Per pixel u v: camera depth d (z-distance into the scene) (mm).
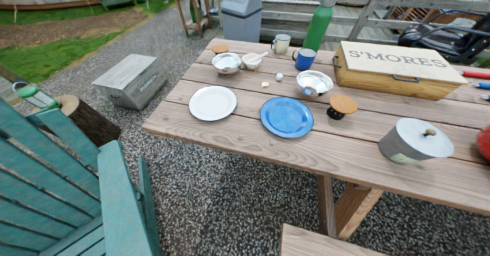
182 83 692
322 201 723
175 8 3608
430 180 417
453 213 994
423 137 386
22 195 586
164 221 988
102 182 600
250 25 1703
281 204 1039
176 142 1351
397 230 943
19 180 569
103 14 3423
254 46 896
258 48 881
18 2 3519
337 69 698
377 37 2547
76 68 2095
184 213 1014
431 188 404
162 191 1101
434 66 583
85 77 1964
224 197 1071
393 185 410
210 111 581
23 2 3513
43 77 1979
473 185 408
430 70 567
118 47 2452
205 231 952
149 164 1228
